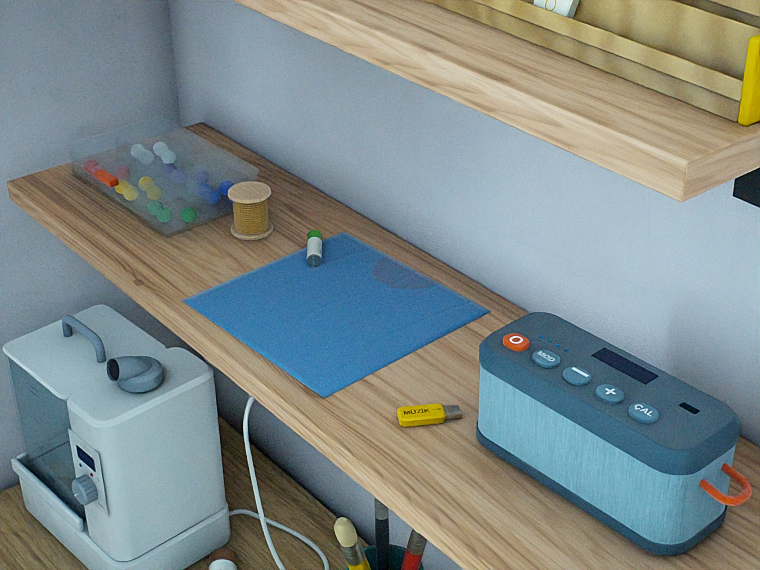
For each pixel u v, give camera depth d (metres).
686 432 0.817
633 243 0.988
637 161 0.615
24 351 1.405
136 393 1.317
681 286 0.963
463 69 0.695
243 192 1.223
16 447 1.567
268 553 1.461
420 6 0.784
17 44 1.355
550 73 0.687
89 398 1.310
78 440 1.318
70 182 1.344
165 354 1.378
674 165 0.597
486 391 0.918
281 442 1.604
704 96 0.641
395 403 1.002
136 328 1.443
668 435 0.815
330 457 0.973
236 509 1.527
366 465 0.936
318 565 1.443
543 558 0.851
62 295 1.520
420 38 0.735
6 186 1.414
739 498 0.811
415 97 1.145
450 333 1.087
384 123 1.196
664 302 0.983
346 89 1.227
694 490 0.819
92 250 1.220
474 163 1.110
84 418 1.287
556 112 0.648
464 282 1.160
